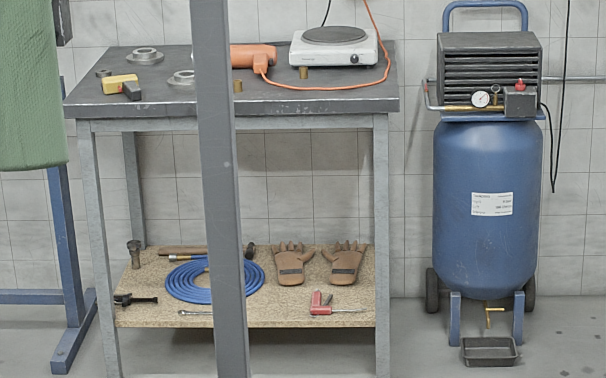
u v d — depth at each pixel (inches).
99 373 129.26
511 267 127.22
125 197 141.49
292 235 142.23
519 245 126.62
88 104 111.84
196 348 134.17
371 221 140.87
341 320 122.00
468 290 129.26
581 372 125.57
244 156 138.44
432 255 133.25
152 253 140.10
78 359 132.44
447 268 129.55
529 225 126.69
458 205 125.38
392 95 110.70
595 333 133.81
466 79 123.08
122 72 122.56
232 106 31.89
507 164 122.07
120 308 126.33
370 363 129.49
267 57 119.60
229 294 33.55
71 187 141.38
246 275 132.40
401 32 131.29
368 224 141.06
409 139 136.38
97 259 119.86
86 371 129.76
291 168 138.71
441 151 125.31
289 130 136.80
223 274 33.30
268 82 115.73
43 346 135.62
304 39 122.81
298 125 112.70
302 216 141.13
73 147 139.24
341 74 118.47
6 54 36.58
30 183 141.49
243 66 121.15
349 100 110.15
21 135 37.68
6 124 37.51
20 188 141.84
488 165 122.06
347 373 127.59
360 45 120.55
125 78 114.50
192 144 138.21
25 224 143.79
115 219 142.77
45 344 136.08
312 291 128.77
